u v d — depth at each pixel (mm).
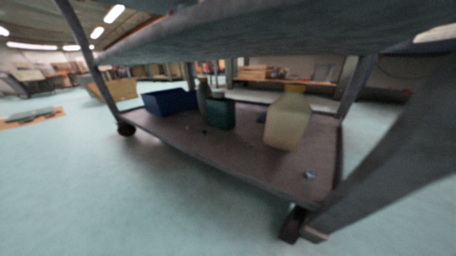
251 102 783
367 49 263
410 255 211
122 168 492
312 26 137
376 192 109
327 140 393
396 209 290
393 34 138
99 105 1528
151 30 185
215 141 410
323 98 1487
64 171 461
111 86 1498
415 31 125
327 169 280
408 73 1175
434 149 71
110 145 653
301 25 136
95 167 493
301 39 214
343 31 146
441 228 248
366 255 213
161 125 535
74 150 607
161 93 752
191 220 311
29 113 1257
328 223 169
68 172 457
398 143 85
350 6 81
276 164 306
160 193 389
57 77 5517
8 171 450
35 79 2969
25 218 287
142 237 264
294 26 142
